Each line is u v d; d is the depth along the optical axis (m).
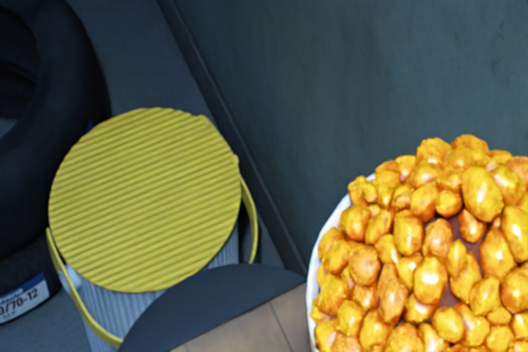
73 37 1.557
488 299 0.353
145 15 1.950
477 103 0.881
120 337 1.391
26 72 1.724
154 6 1.962
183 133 1.435
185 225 1.351
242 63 1.549
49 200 1.384
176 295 1.113
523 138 0.824
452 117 0.934
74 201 1.383
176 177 1.396
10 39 1.728
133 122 1.450
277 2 1.310
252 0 1.409
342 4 1.105
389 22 1.004
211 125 1.443
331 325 0.384
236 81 1.612
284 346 0.457
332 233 0.403
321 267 0.400
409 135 1.038
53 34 1.559
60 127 1.471
